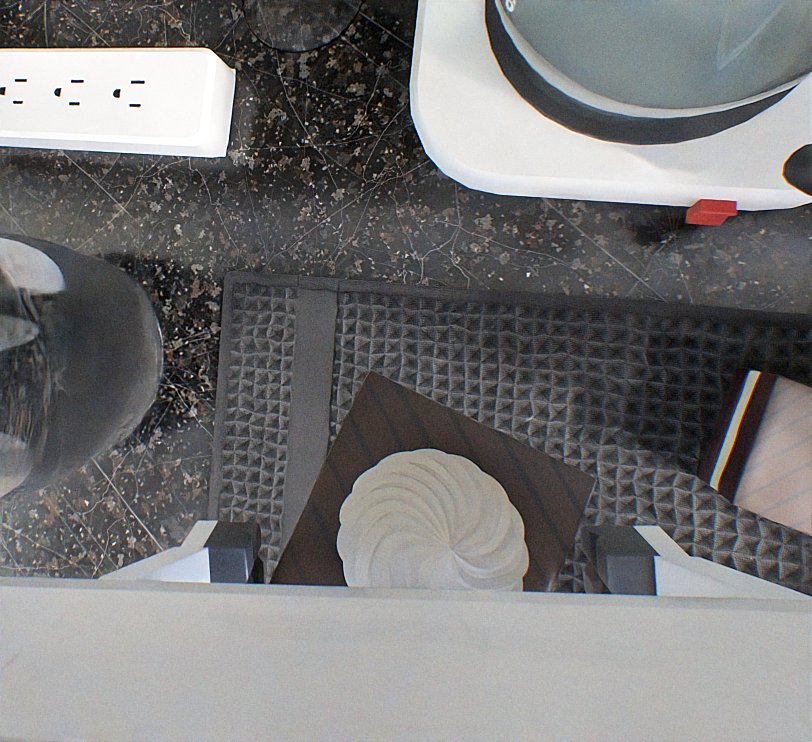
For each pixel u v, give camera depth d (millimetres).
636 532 135
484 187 307
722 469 265
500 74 290
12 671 87
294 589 104
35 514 396
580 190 281
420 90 301
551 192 294
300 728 73
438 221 333
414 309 331
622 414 299
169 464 370
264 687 80
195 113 343
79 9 411
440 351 325
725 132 261
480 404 318
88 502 385
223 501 356
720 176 261
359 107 350
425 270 333
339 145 352
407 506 124
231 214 369
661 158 268
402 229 338
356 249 345
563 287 313
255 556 150
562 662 81
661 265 300
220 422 360
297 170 359
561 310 310
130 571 129
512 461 142
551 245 316
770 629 85
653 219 303
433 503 122
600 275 308
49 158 410
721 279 292
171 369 374
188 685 82
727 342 288
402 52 345
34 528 395
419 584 121
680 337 293
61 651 90
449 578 118
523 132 285
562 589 301
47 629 96
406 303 332
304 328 348
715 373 288
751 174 258
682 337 293
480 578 119
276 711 76
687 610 90
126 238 389
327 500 147
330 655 86
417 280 334
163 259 381
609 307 303
